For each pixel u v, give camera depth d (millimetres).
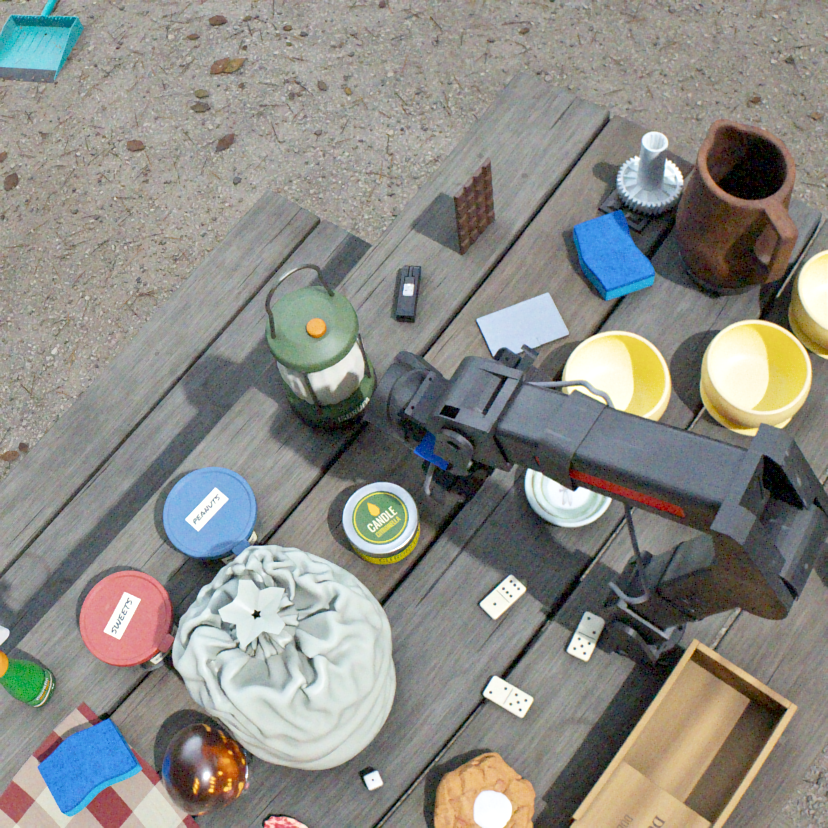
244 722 892
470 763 929
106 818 1081
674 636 869
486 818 897
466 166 1264
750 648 879
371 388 1143
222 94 2511
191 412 1630
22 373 2368
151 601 1108
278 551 963
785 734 829
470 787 912
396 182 2182
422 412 819
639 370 1041
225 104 2492
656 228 1115
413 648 1030
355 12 2459
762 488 591
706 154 945
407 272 1213
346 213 2201
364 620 873
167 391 1674
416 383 839
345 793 991
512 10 2261
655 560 805
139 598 1116
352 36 2426
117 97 2658
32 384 2338
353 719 885
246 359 1632
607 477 654
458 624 1021
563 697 942
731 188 1027
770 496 609
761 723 840
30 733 1165
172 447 1616
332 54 2426
